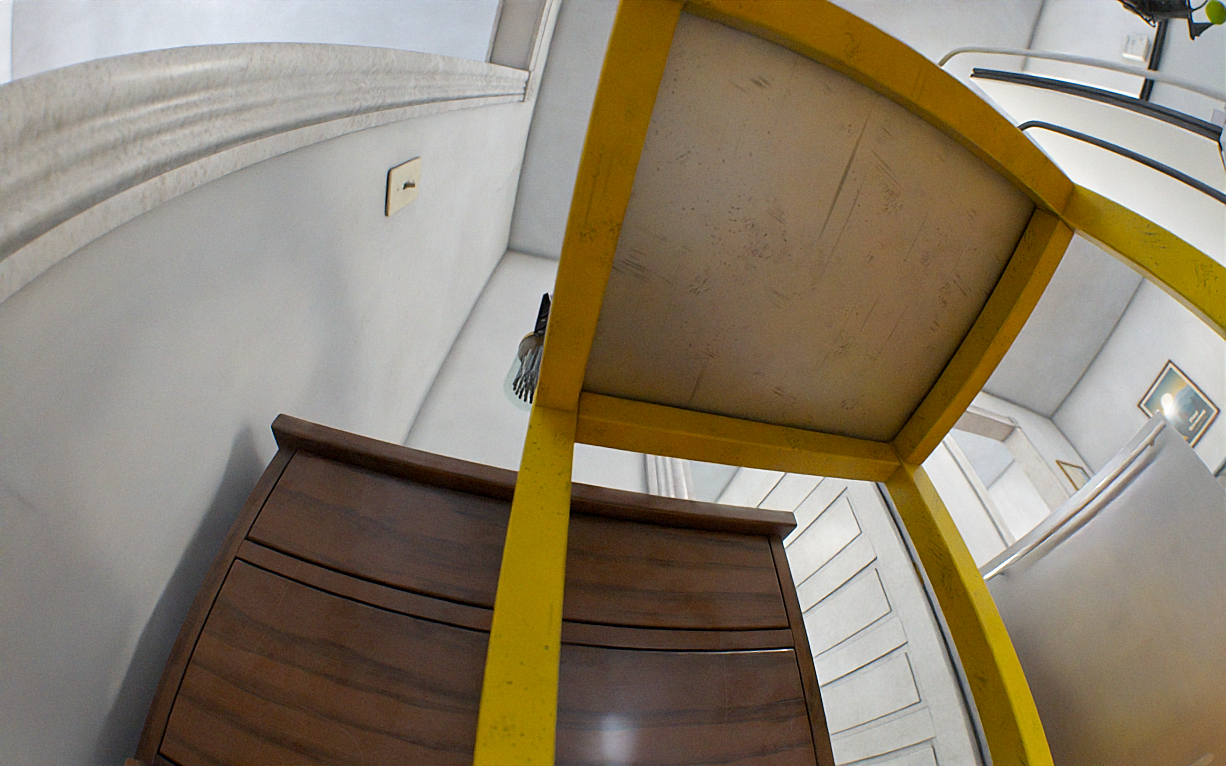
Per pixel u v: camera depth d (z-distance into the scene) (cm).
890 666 108.8
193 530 25.1
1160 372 159.5
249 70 19.0
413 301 81.3
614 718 25.3
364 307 58.3
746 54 20.0
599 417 32.9
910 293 29.3
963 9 108.8
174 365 22.1
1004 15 104.0
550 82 148.2
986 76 61.4
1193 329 128.8
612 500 39.7
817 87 20.8
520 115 132.7
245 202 26.3
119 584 15.4
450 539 33.6
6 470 7.1
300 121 28.1
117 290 15.2
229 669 18.3
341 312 51.0
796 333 31.9
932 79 16.9
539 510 24.9
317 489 32.6
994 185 23.1
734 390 35.3
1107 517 49.3
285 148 27.4
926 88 17.4
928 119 20.1
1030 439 213.5
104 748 8.5
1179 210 35.4
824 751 24.8
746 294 29.9
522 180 174.0
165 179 15.7
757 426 36.6
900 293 29.4
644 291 29.8
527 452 28.2
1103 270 179.9
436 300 98.3
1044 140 68.1
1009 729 15.9
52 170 7.4
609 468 106.7
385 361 72.6
